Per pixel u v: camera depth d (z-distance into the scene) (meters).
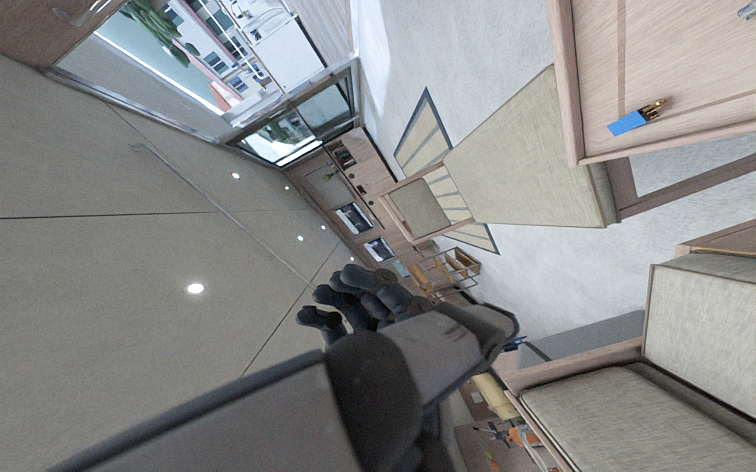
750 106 0.139
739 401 0.338
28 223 0.486
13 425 0.329
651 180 0.494
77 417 0.380
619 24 0.163
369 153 2.559
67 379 0.397
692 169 0.426
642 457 0.357
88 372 0.423
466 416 3.050
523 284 1.505
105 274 0.547
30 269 0.445
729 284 0.254
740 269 0.255
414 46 0.888
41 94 0.711
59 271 0.479
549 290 1.240
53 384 0.381
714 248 0.297
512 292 1.811
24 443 0.327
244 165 1.909
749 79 0.133
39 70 0.753
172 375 0.531
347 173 2.670
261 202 1.701
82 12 0.653
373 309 0.069
